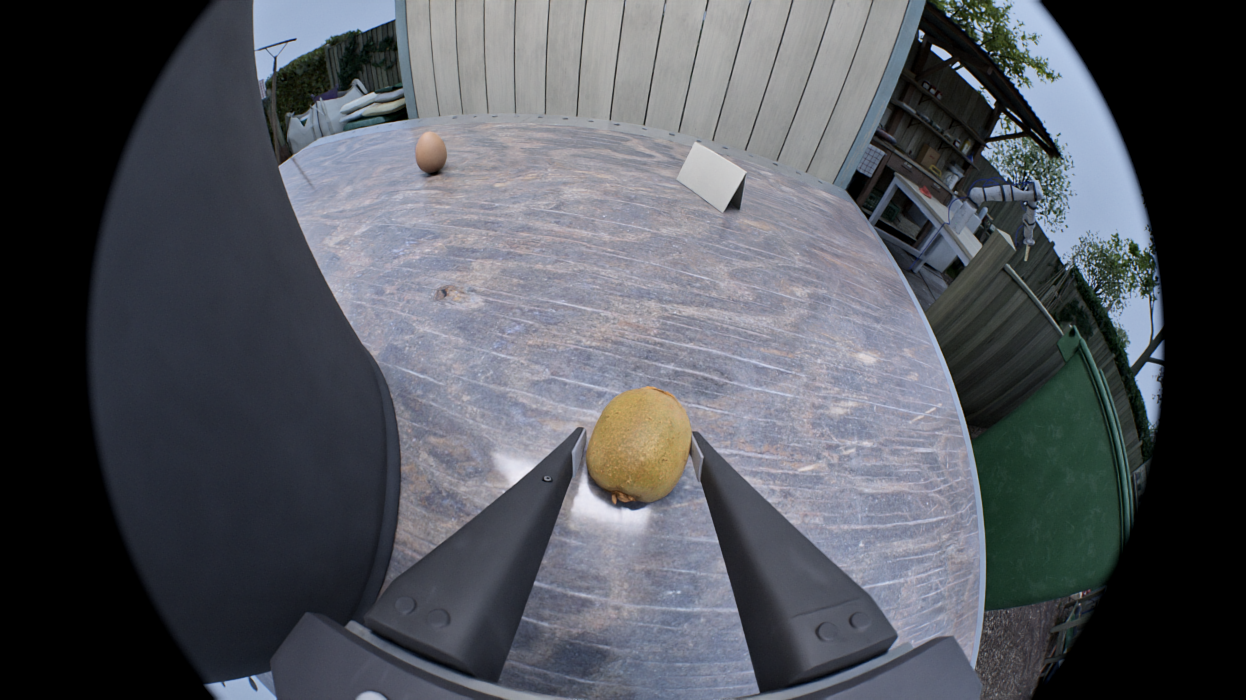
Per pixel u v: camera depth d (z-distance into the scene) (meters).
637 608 0.118
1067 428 0.201
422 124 0.482
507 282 0.227
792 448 0.176
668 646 0.107
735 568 0.066
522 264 0.240
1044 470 0.248
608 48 0.545
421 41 0.499
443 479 0.142
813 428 0.186
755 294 0.254
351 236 0.246
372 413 0.123
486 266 0.235
